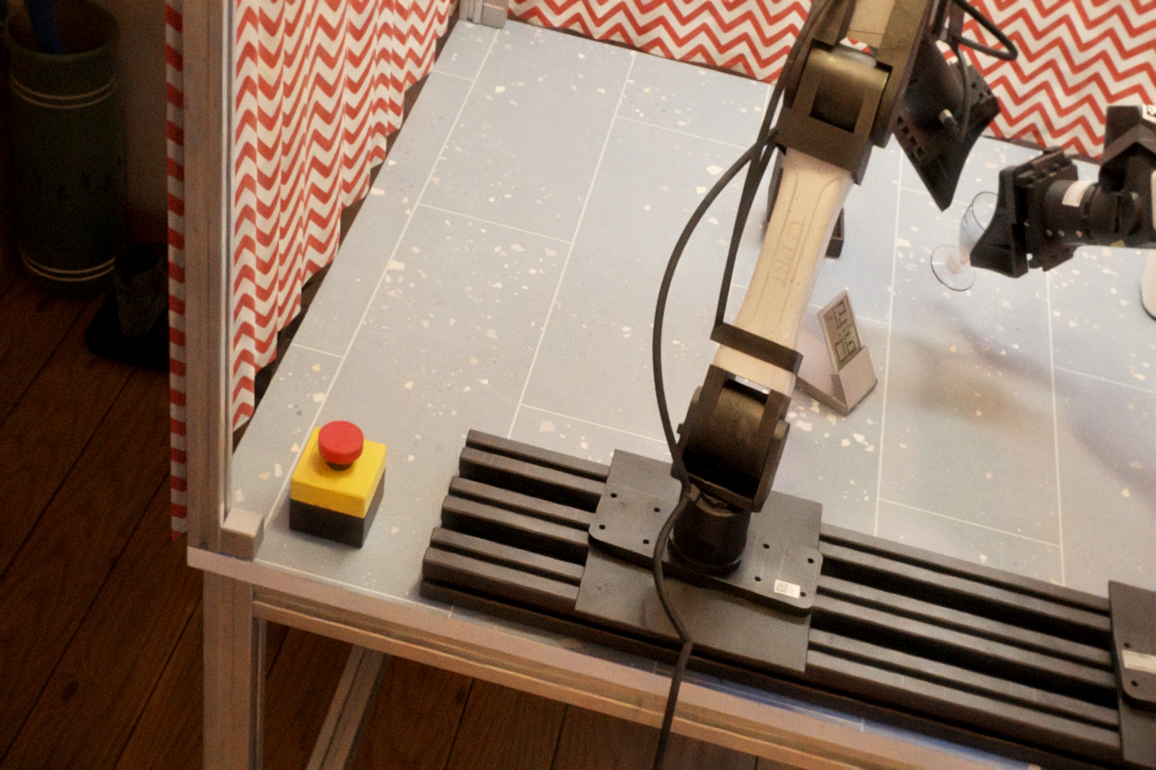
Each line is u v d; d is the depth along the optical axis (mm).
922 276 1897
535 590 1397
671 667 1411
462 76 2073
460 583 1409
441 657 1458
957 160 1721
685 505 1382
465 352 1679
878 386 1736
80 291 3089
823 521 1572
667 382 1690
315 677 2537
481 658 1458
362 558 1452
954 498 1624
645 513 1459
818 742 1422
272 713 2476
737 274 1847
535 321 1733
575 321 1742
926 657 1439
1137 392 1794
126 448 2838
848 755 1437
